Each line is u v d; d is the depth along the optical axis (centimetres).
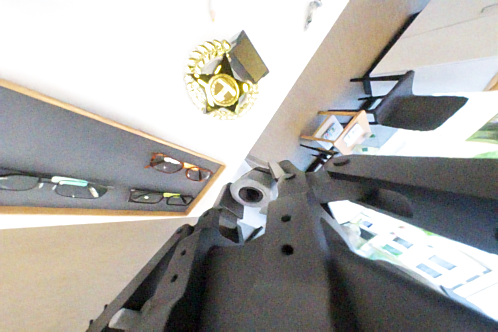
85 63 16.5
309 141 171.5
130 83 19.3
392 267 22.6
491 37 90.7
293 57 28.5
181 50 19.8
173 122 24.9
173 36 18.6
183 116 25.1
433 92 129.3
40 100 16.1
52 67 15.6
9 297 102.1
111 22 15.7
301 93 120.1
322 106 143.8
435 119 124.2
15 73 14.7
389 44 136.3
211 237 5.3
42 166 19.5
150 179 28.5
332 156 135.9
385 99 116.9
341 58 118.4
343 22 99.8
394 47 127.2
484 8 94.1
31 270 97.8
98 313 173.4
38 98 15.0
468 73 103.2
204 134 29.1
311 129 158.5
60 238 94.2
